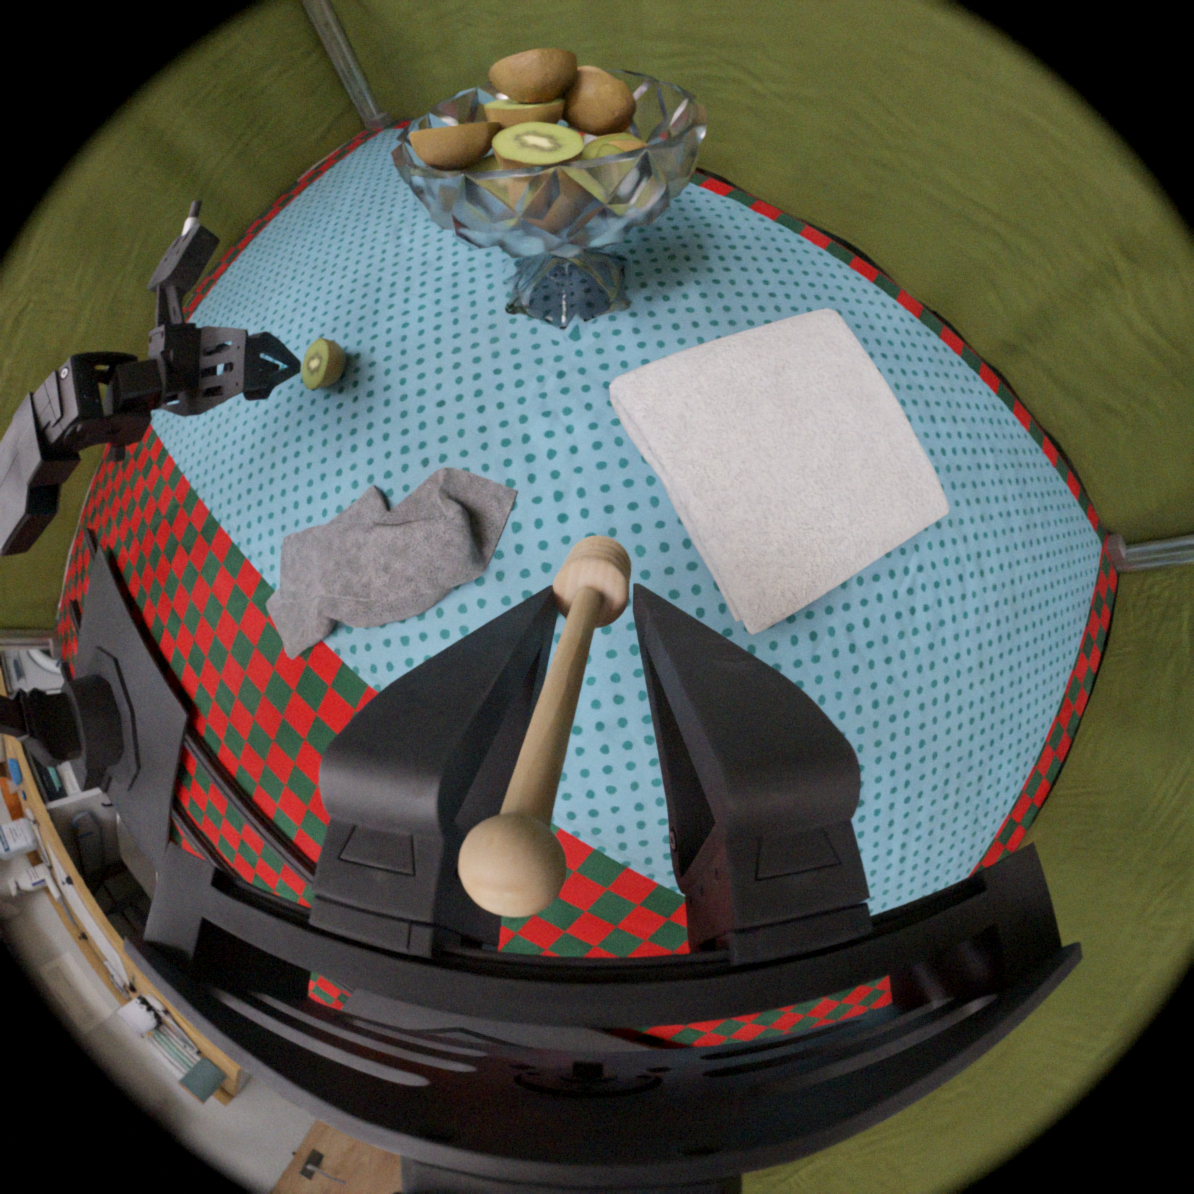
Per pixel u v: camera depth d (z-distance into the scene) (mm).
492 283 351
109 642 322
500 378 346
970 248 228
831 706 330
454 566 312
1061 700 322
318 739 338
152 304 305
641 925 325
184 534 351
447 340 349
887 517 290
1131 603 289
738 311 345
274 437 350
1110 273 103
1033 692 323
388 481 345
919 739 326
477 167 183
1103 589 325
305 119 270
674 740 90
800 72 152
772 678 68
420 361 349
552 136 159
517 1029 295
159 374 147
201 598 346
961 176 161
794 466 292
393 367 350
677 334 345
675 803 81
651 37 169
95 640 324
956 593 331
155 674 318
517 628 91
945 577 332
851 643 331
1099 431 256
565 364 344
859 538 290
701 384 296
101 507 360
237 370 179
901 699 328
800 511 291
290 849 324
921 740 326
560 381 344
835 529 290
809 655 332
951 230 227
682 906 325
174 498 353
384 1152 396
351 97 287
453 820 52
